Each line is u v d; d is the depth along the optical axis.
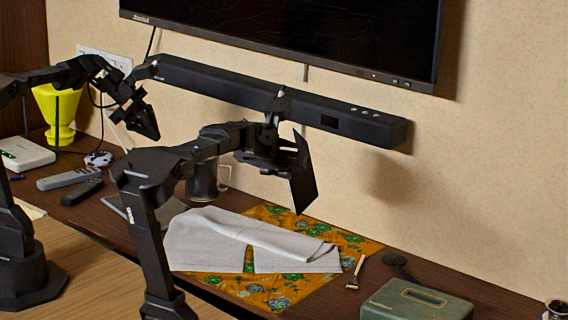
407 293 1.891
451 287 2.008
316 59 2.054
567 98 1.807
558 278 1.927
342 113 2.052
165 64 2.377
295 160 1.723
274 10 2.094
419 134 2.052
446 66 1.961
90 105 2.782
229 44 2.212
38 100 2.659
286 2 2.065
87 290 1.893
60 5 2.744
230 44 2.210
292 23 2.071
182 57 2.470
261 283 1.998
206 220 2.221
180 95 2.516
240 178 2.454
